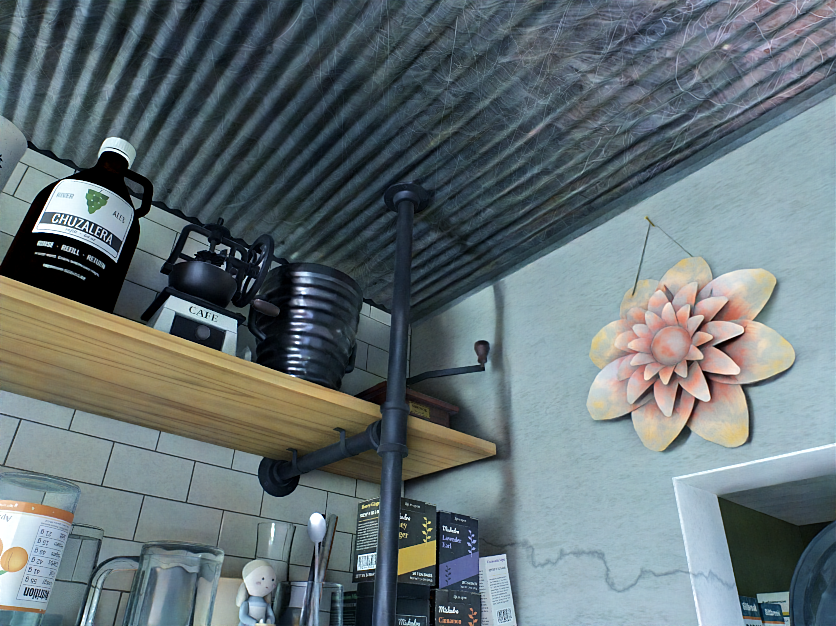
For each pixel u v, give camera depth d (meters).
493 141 0.867
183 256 0.764
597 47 0.727
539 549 0.845
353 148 0.893
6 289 0.531
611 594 0.733
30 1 0.682
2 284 0.530
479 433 1.034
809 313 0.670
